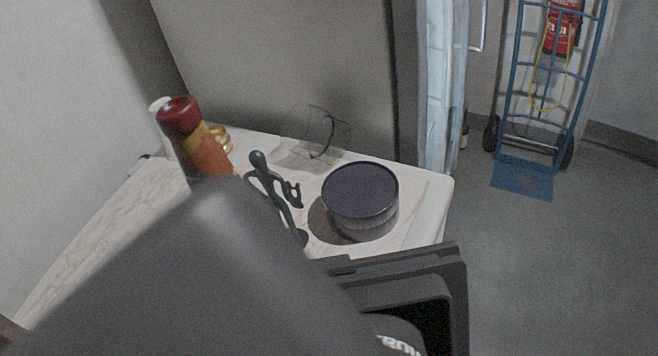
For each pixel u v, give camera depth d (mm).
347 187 425
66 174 557
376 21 406
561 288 1094
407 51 417
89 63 539
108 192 663
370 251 408
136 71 649
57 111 505
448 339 133
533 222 1336
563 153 1365
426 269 138
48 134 499
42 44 432
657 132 1273
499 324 1067
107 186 658
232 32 539
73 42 490
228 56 590
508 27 1307
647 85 1165
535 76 1400
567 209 1338
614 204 1286
